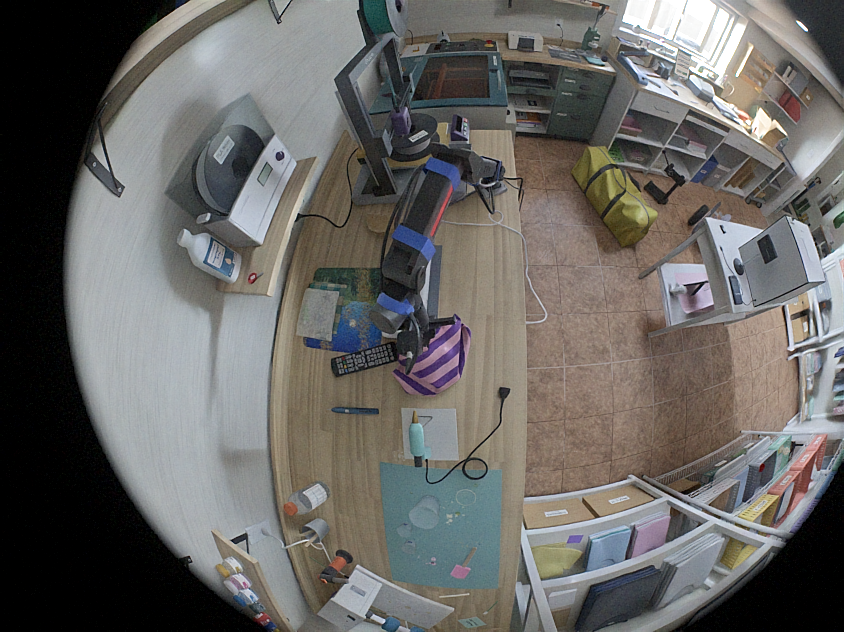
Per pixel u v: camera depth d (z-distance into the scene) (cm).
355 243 80.3
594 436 125.6
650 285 160.8
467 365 65.8
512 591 35.6
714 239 87.3
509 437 58.2
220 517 19.1
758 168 157.6
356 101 45.6
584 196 189.7
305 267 76.4
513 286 73.8
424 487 52.6
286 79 52.7
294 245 74.2
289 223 46.8
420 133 73.9
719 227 90.0
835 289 71.5
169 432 17.9
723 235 88.2
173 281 27.7
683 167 191.8
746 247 79.4
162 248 24.4
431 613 28.9
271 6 29.7
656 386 134.1
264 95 46.1
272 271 42.1
